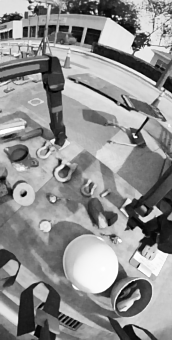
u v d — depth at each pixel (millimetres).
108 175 644
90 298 338
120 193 609
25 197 446
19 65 210
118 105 2823
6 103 765
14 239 397
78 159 650
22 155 543
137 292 278
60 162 615
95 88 2883
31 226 441
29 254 385
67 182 572
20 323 103
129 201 582
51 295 230
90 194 555
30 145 624
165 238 194
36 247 406
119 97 2924
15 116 710
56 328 100
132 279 316
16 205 465
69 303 313
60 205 513
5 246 373
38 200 500
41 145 640
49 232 448
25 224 438
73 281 283
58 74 283
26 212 463
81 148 691
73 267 295
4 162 541
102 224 469
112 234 498
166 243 184
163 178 395
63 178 559
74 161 638
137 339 144
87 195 551
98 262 295
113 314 303
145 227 303
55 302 206
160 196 403
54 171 565
